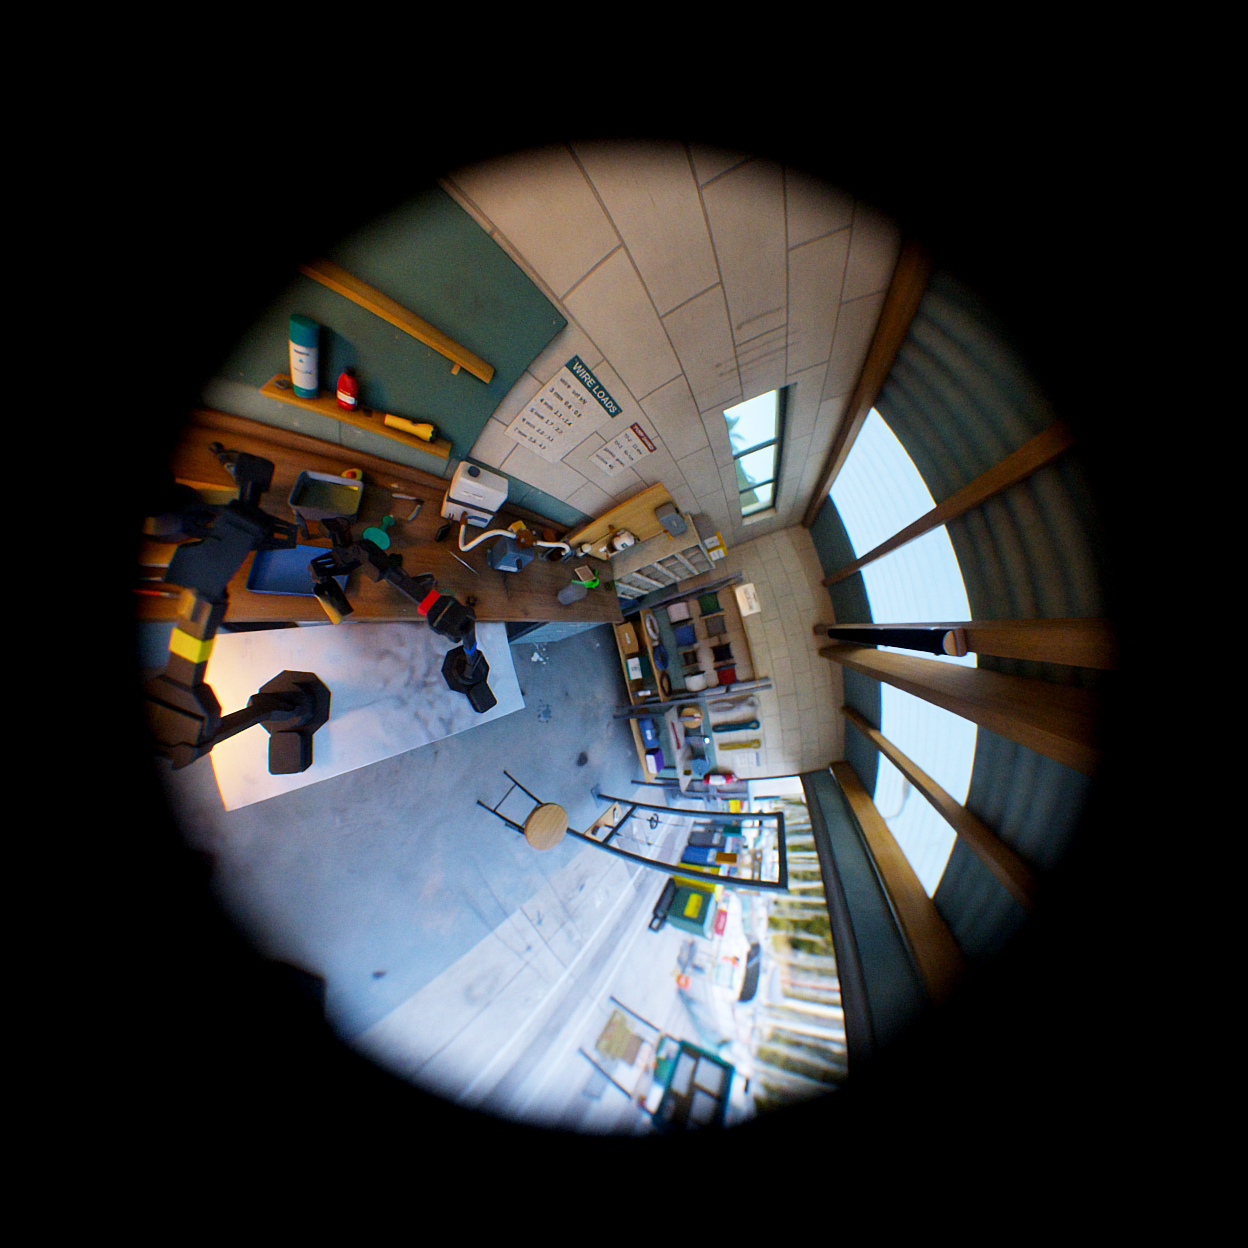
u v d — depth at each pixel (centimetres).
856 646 133.0
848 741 156.3
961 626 25.5
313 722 23.5
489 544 89.4
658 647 260.6
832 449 78.5
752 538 214.9
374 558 27.8
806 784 162.0
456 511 68.8
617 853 114.1
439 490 67.0
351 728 32.7
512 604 95.6
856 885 48.2
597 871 158.3
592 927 116.4
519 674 177.9
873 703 111.3
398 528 51.7
